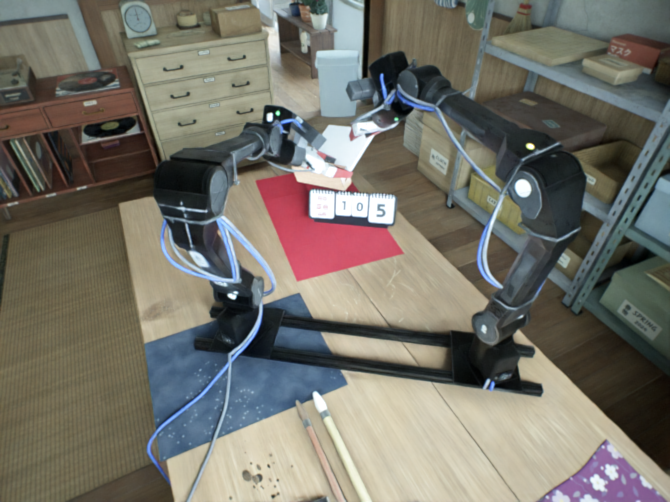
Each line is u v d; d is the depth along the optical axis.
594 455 0.730
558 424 0.773
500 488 0.694
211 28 2.477
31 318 1.893
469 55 2.520
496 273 2.075
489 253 2.184
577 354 1.725
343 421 0.782
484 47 1.881
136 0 2.274
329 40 3.883
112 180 2.541
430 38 2.782
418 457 0.732
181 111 2.459
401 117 0.787
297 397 0.815
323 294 1.017
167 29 2.472
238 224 1.223
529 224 0.584
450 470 0.716
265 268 0.671
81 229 2.364
